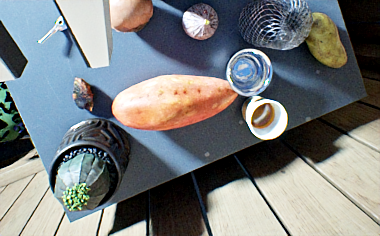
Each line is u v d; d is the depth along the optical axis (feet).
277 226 1.477
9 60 0.391
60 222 2.306
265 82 1.648
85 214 1.771
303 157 1.950
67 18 0.345
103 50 0.380
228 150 1.834
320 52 1.704
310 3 1.816
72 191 1.260
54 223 2.301
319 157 1.875
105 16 0.354
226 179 2.018
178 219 1.805
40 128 1.704
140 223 1.905
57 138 1.719
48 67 1.682
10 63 0.392
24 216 2.604
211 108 1.586
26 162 3.621
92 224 2.096
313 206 1.514
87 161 1.354
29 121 1.695
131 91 1.553
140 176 1.788
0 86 3.305
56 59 1.684
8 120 3.152
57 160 1.433
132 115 1.496
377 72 2.754
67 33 1.679
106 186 1.356
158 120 1.479
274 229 1.466
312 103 1.868
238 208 1.704
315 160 1.861
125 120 1.513
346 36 1.857
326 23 1.672
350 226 1.327
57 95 1.700
